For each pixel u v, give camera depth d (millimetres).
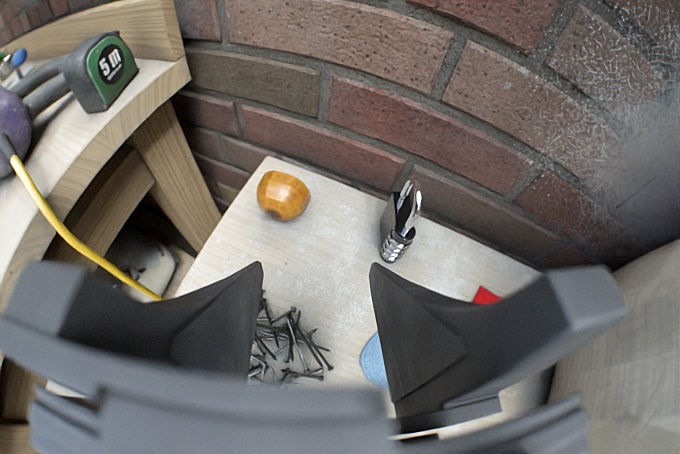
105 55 147
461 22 151
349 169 338
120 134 198
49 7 167
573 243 277
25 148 135
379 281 126
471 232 351
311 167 368
